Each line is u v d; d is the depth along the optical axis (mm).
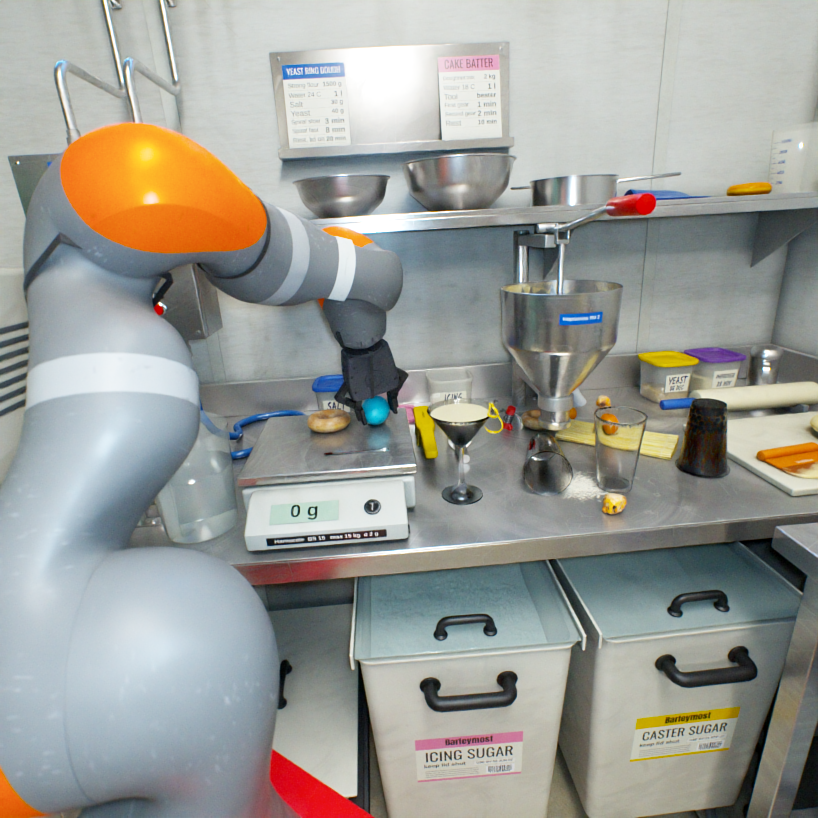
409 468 851
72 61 1126
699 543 812
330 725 1139
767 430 1078
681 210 1053
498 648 859
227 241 509
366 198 1053
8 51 1113
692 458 940
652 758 994
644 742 974
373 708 902
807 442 1012
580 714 1031
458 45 1160
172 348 427
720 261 1368
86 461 363
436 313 1367
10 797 297
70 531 353
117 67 1090
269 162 1219
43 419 370
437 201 1080
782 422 1113
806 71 1227
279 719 1161
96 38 1115
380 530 781
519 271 1208
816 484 858
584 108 1223
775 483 885
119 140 420
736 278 1387
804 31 1199
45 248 452
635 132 1248
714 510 829
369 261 736
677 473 955
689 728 969
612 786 1019
